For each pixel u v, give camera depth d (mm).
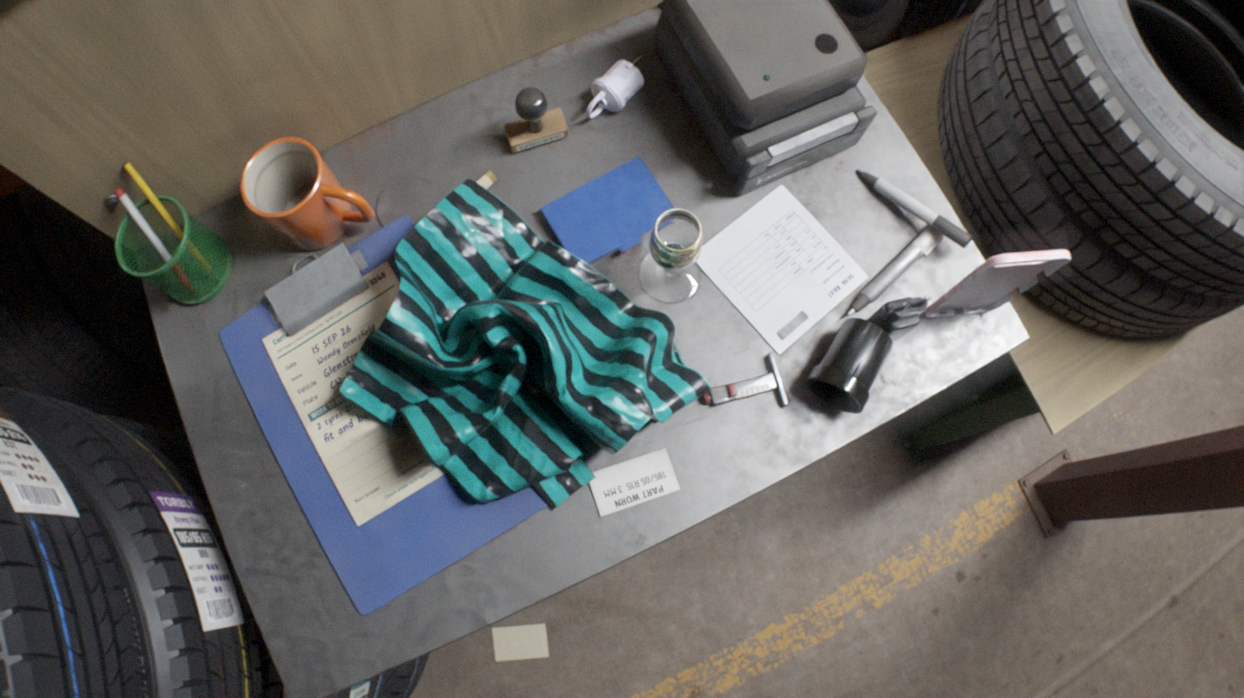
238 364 713
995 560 1545
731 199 757
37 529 503
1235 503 972
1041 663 1486
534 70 795
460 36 713
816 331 723
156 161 645
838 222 751
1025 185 917
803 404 706
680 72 735
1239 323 1677
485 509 680
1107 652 1486
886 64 1163
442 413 639
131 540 619
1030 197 914
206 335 724
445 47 717
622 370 653
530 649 1509
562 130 756
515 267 735
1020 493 1581
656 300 731
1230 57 972
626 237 731
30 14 430
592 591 1540
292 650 649
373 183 763
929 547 1555
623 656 1506
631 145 772
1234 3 956
